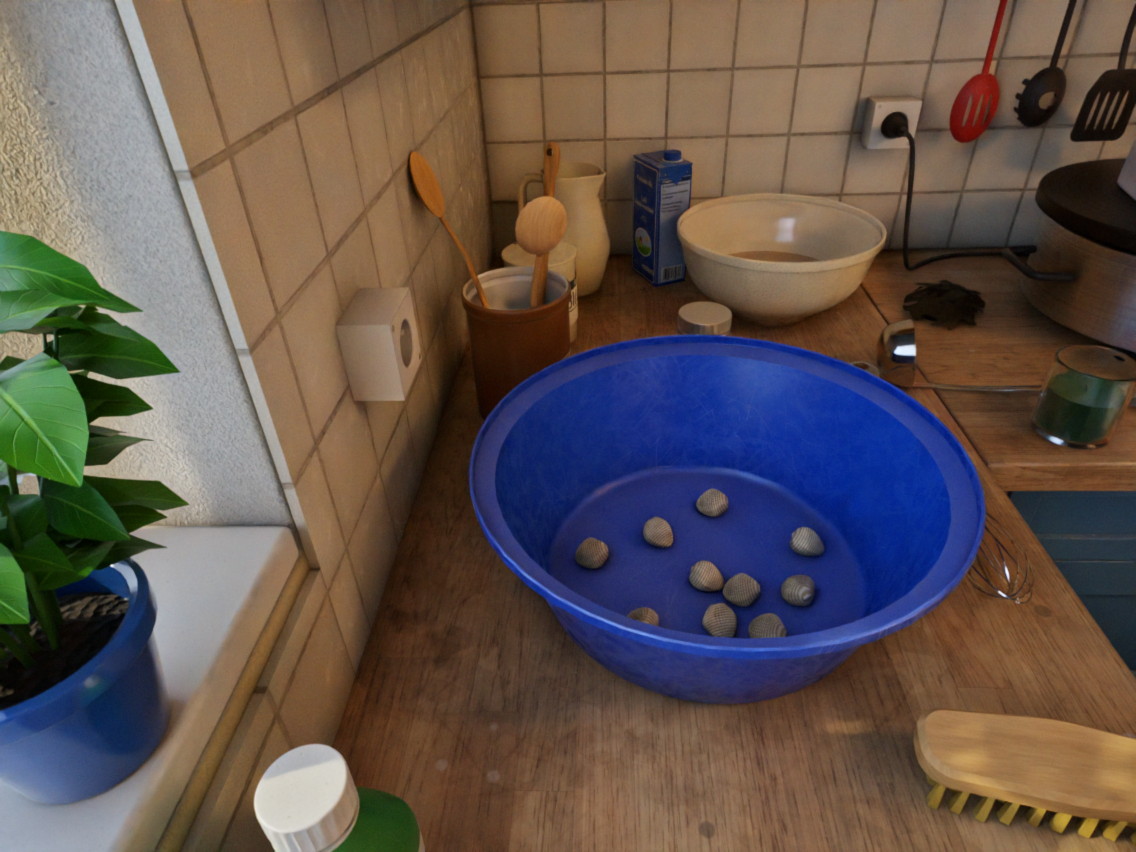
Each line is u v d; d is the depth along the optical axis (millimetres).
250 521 494
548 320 792
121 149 354
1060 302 979
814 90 1140
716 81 1138
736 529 707
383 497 662
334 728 543
